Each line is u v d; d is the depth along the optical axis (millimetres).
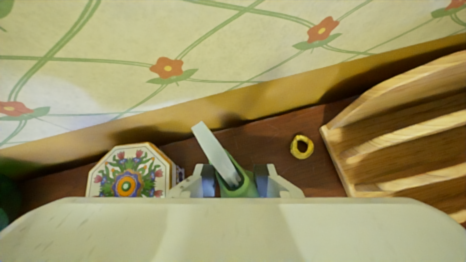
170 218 86
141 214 88
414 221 82
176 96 164
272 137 228
